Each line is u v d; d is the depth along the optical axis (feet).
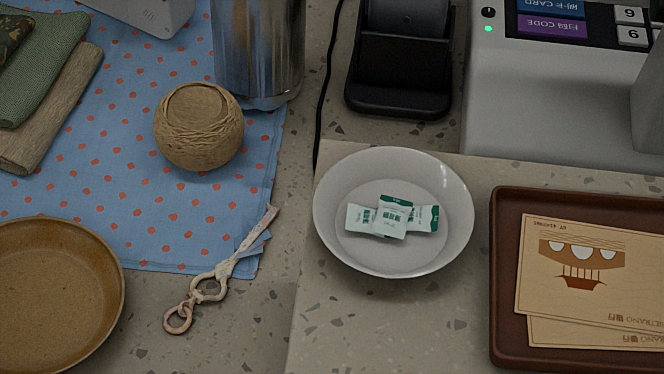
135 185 3.205
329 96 3.429
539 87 3.190
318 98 3.423
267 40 3.115
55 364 2.851
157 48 3.517
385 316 2.343
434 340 2.314
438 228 2.458
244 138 3.319
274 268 3.062
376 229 2.415
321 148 2.598
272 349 2.917
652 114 2.948
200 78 3.450
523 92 3.177
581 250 2.438
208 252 3.081
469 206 2.427
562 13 3.409
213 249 3.087
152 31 3.521
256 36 3.097
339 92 3.440
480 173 2.571
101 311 2.947
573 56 3.266
